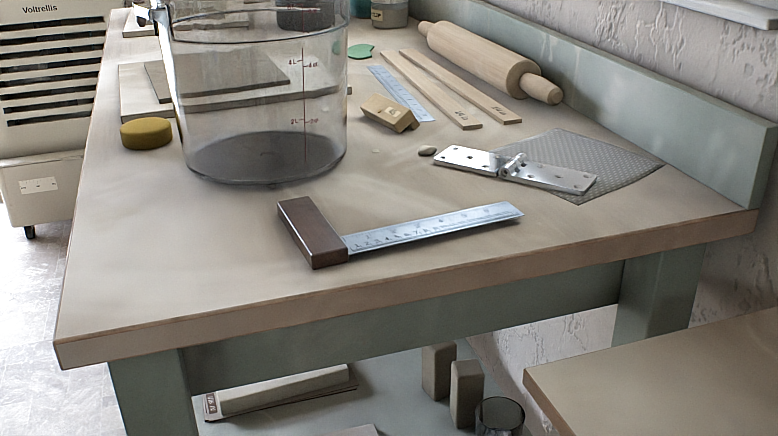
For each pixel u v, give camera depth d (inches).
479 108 39.59
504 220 27.55
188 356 27.03
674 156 31.64
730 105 28.55
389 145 34.86
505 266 25.27
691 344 25.41
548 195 29.46
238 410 52.78
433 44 48.87
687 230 27.33
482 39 44.35
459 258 25.05
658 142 32.57
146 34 57.75
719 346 25.28
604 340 42.84
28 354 76.08
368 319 28.91
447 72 45.31
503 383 59.43
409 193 29.90
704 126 29.48
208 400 54.03
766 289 29.58
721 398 22.86
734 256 31.11
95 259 25.49
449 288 24.92
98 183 31.51
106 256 25.67
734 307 31.61
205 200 29.70
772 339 25.55
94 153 34.79
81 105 94.86
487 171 31.22
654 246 27.16
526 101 40.55
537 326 51.45
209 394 54.64
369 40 54.58
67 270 24.84
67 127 95.57
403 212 28.34
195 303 22.85
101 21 101.04
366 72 46.59
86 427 66.07
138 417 24.74
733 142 28.04
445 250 25.57
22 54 99.70
